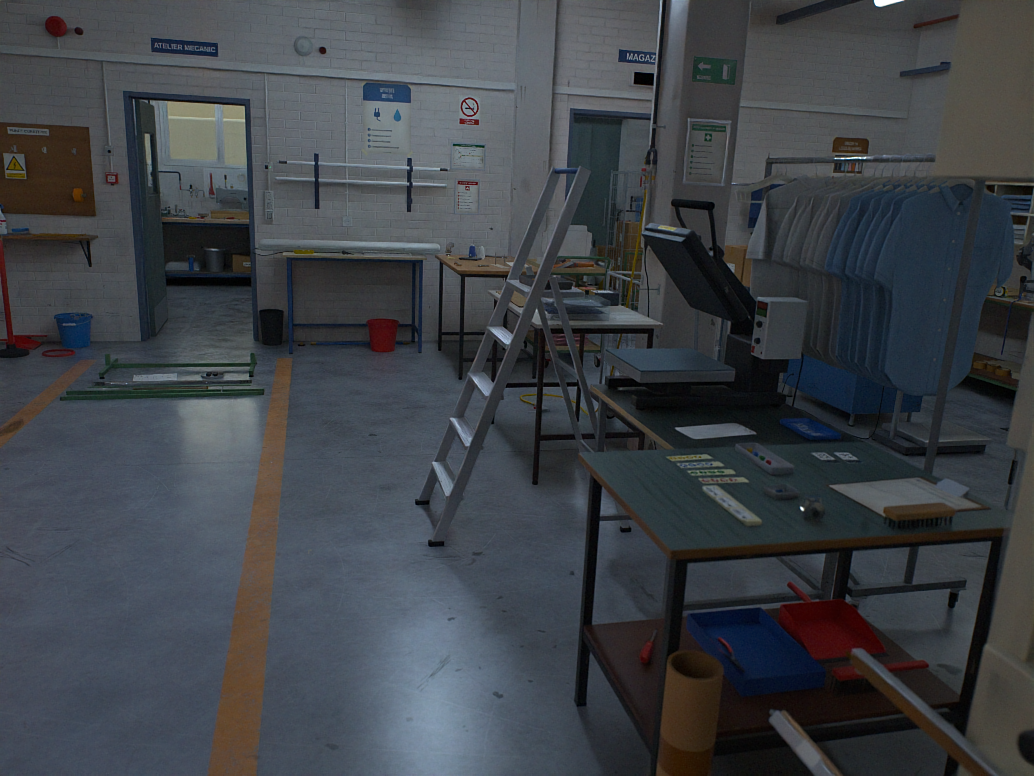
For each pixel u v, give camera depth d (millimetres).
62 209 6924
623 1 7587
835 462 2384
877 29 8240
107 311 7225
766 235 3559
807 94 8241
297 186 7331
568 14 7502
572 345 3519
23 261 6969
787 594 2924
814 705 2121
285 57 7043
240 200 10878
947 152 1344
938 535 1927
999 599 1328
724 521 1929
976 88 1283
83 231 7019
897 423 5212
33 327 7118
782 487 2138
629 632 2425
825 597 2951
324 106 7215
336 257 6966
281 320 7410
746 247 7101
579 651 2490
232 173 11090
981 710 1335
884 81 8401
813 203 3326
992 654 1311
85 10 6613
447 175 7614
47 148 6784
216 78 6960
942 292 2933
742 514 1942
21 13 6517
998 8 1240
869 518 1986
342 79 7193
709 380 3078
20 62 6600
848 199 3154
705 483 2170
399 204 7579
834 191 3328
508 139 7661
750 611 2499
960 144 1317
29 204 6857
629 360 3156
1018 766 1266
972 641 2114
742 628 2471
